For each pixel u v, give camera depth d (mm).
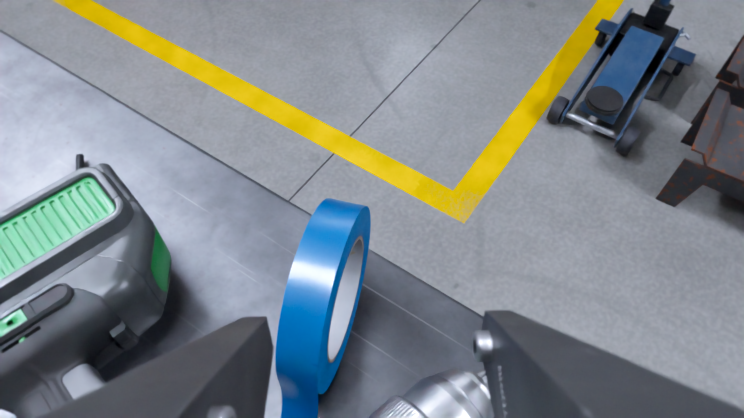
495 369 106
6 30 1828
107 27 1839
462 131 1595
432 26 1853
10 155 368
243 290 315
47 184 355
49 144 373
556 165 1529
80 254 250
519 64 1753
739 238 1402
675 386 68
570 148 1563
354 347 297
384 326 303
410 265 1353
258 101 1655
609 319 1279
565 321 1275
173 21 1859
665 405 62
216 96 1666
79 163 356
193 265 323
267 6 1906
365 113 1632
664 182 1499
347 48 1789
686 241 1396
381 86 1694
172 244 331
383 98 1666
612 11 1904
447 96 1673
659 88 1698
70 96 398
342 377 288
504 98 1670
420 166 1523
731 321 1278
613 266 1355
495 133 1592
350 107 1645
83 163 358
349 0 1928
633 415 59
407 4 1917
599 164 1532
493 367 108
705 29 1856
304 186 1483
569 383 70
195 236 334
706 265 1359
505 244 1388
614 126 1610
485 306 1295
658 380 70
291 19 1868
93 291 242
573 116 1567
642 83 1710
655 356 1231
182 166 364
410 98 1667
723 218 1436
